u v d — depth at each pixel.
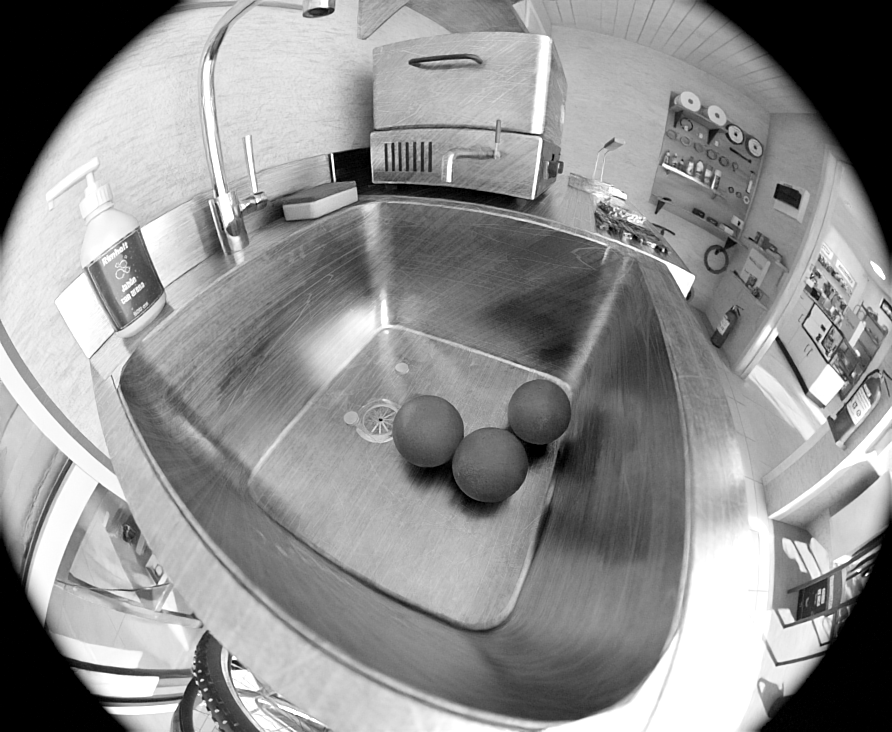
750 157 0.804
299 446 0.331
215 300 0.201
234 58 0.108
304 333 0.330
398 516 0.282
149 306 0.148
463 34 0.165
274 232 0.271
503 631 0.180
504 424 0.364
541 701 0.052
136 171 0.110
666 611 0.058
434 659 0.081
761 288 1.150
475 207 0.315
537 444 0.321
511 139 0.271
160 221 0.162
